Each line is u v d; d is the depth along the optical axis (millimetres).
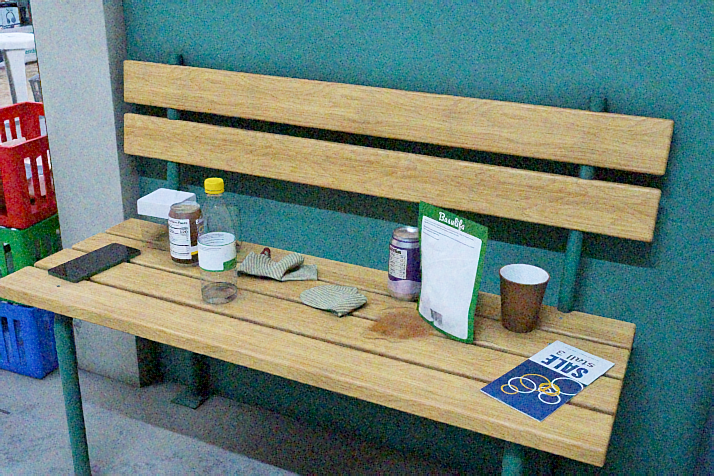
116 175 1667
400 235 1308
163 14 1544
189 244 1427
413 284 1319
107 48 1562
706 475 1156
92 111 1634
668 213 1256
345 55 1406
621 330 1257
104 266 1425
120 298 1322
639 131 1192
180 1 1517
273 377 1751
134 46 1602
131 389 1864
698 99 1180
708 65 1158
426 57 1342
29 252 1778
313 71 1444
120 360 1867
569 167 1300
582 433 994
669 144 1180
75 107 1651
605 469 1467
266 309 1297
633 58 1199
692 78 1174
